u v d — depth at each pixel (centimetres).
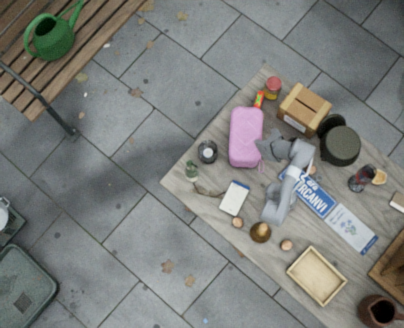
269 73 215.6
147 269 288.6
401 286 170.6
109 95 308.5
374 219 199.0
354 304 195.5
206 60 301.5
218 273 281.7
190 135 296.3
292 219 204.9
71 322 291.4
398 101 277.9
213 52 301.5
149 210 293.6
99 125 306.6
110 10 267.5
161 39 308.5
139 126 302.4
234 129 201.7
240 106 215.6
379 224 198.3
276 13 298.5
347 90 284.3
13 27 264.4
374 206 199.7
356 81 283.9
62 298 294.4
